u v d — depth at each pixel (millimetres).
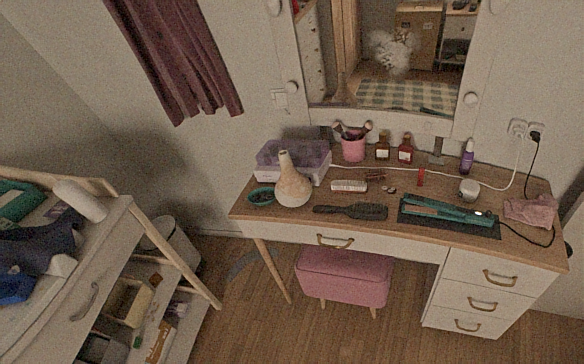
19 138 888
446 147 970
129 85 920
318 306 1595
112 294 1092
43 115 931
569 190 944
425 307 1277
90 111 1048
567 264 767
